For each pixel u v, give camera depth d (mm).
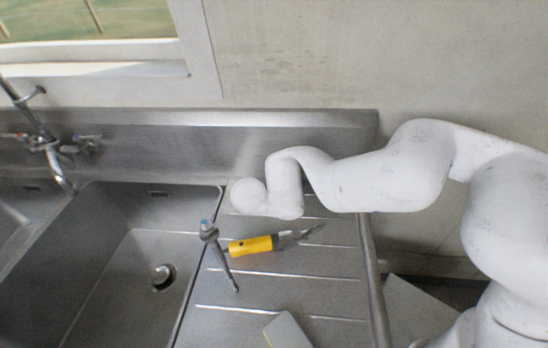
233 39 603
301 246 685
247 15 564
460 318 456
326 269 636
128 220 1081
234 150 791
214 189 875
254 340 533
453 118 695
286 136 733
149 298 908
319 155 425
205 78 676
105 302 905
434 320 679
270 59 629
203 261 667
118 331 836
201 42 610
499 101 649
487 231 240
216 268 650
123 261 1016
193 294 607
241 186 482
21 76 708
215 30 593
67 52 763
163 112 744
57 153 725
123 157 864
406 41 571
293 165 499
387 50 588
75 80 719
